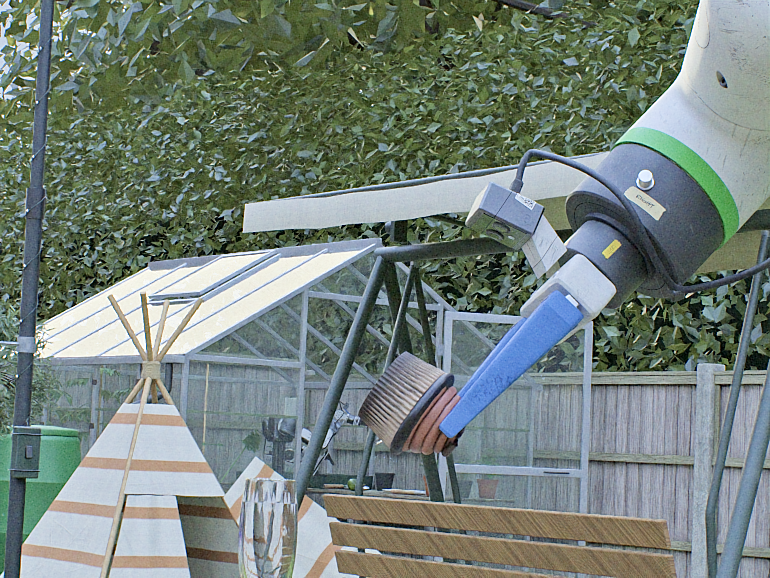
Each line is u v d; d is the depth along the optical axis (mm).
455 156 12938
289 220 4907
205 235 15954
